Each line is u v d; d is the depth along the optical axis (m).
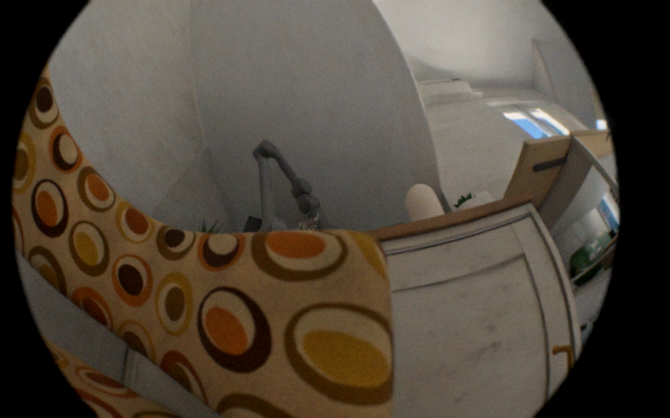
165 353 0.111
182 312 0.148
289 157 0.869
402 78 0.608
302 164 0.863
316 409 0.062
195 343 0.117
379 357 0.083
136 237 0.209
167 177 0.706
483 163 0.690
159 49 0.545
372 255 0.136
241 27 0.673
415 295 0.210
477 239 0.206
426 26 0.959
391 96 0.652
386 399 0.063
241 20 0.653
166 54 0.608
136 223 0.220
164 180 0.687
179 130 0.788
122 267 0.168
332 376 0.077
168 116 0.708
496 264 0.167
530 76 0.747
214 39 0.730
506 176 0.571
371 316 0.102
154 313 0.148
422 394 0.110
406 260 0.245
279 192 0.944
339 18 0.562
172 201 0.698
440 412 0.078
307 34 0.632
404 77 0.603
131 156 0.509
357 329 0.097
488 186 0.603
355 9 0.520
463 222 0.226
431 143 0.667
